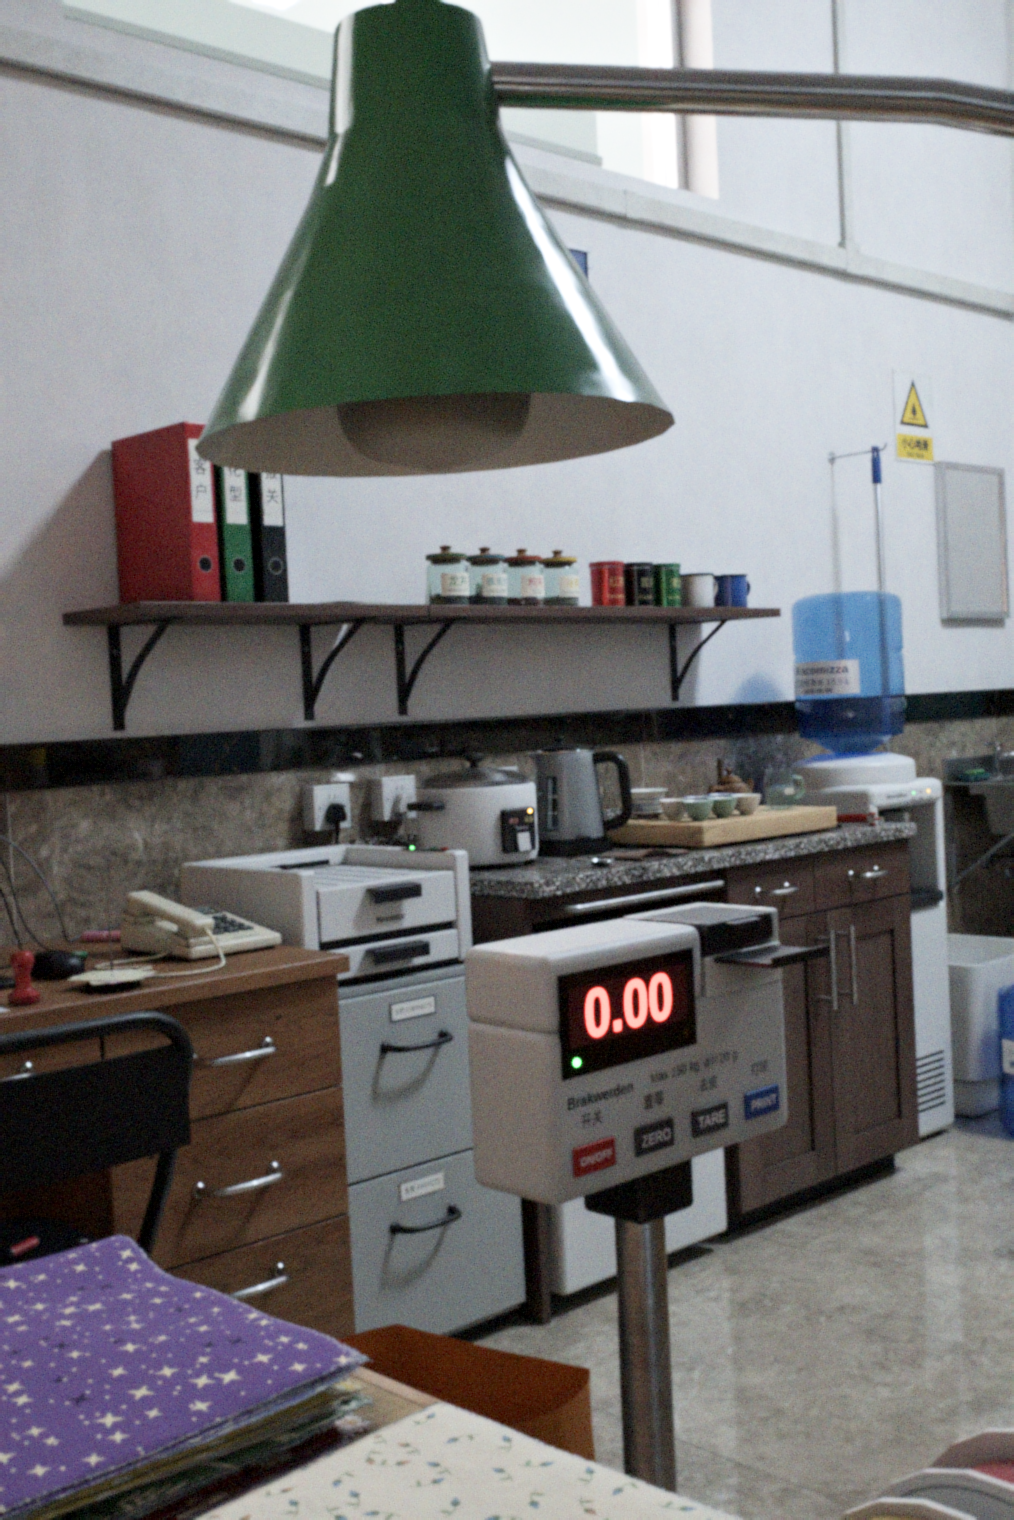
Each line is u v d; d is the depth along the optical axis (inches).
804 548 170.58
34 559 110.77
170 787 117.06
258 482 111.80
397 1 16.25
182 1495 25.49
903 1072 145.57
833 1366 105.80
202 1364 27.86
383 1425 28.52
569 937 45.32
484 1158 44.38
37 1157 69.36
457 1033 110.65
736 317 163.04
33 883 109.73
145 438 111.07
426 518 134.87
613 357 15.85
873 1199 139.70
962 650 191.70
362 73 16.31
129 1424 25.92
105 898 113.44
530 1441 25.00
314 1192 96.02
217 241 121.01
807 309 171.20
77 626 112.95
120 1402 26.59
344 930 106.06
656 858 124.59
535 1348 111.08
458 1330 111.60
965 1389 101.42
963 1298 116.36
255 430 18.09
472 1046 44.45
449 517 136.61
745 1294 119.15
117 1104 72.10
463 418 16.30
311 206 16.44
